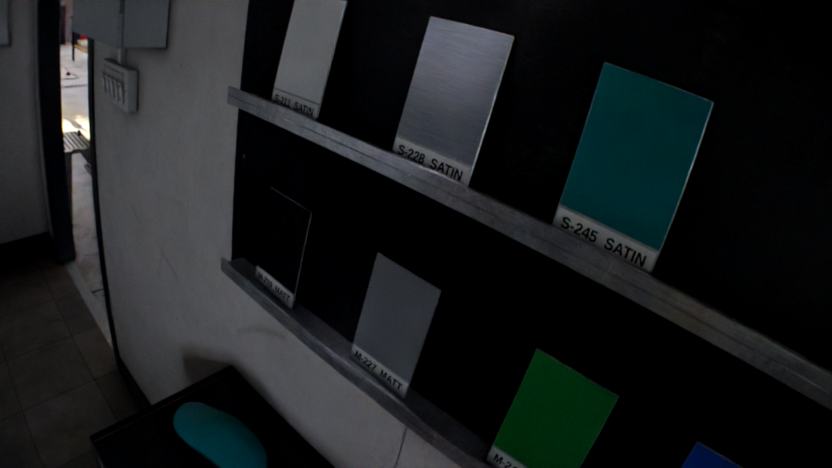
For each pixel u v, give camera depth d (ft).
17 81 5.913
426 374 1.848
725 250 1.061
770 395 1.034
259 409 2.791
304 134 1.753
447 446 1.652
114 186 3.991
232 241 2.576
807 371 0.846
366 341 1.927
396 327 1.827
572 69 1.223
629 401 1.324
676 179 1.076
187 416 2.420
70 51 27.302
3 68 5.631
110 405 5.010
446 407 1.821
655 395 1.265
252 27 2.059
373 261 1.889
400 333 1.818
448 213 1.608
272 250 2.244
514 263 1.489
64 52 26.673
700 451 1.183
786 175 0.921
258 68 2.092
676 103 1.052
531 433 1.517
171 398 2.661
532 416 1.512
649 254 1.139
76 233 8.095
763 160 0.952
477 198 1.346
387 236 1.810
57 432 4.399
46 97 5.973
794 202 0.920
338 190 1.925
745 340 0.940
